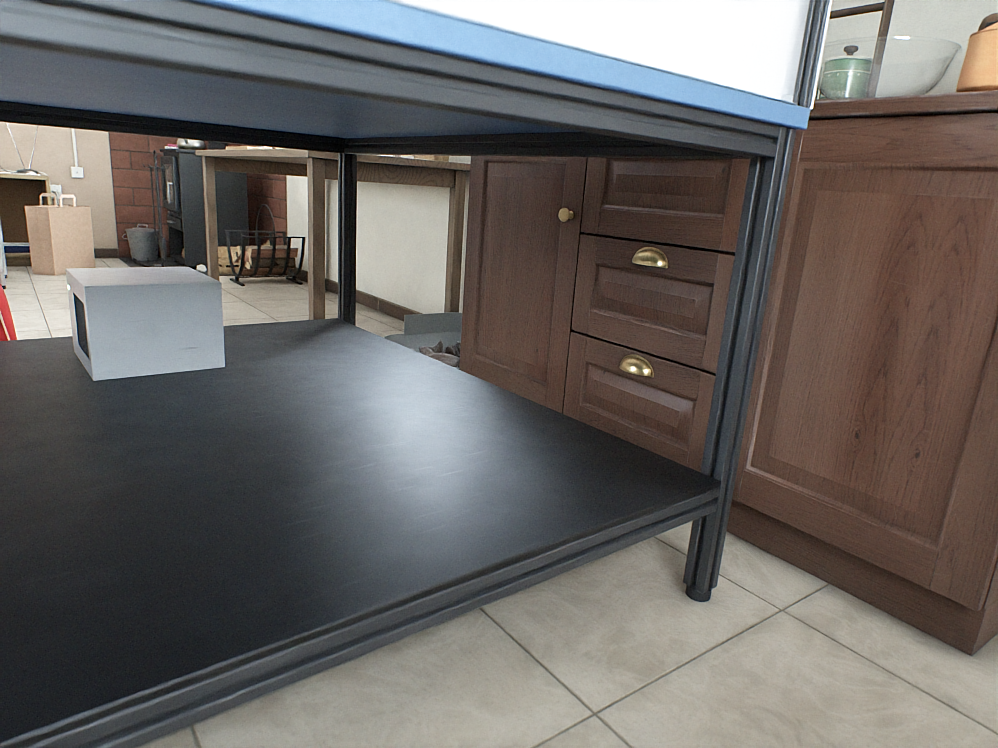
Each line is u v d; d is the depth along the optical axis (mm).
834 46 1546
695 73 1113
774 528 1337
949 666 1049
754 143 926
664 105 796
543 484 1043
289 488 971
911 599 1140
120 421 1178
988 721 939
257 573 760
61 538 803
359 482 1005
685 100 802
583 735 866
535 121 717
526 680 956
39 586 710
